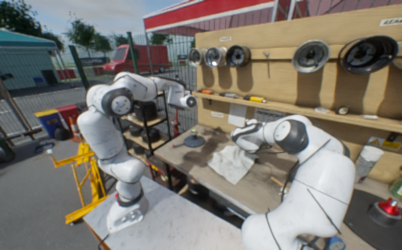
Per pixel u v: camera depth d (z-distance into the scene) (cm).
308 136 39.1
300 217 32.7
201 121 150.7
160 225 73.7
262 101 97.4
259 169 92.0
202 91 124.2
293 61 67.1
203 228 71.8
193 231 70.8
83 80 347.1
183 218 76.5
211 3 232.2
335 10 401.2
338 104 79.4
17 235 137.4
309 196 32.9
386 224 58.6
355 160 83.8
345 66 57.2
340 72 74.3
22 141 297.5
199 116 149.8
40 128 296.6
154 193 91.1
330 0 308.2
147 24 338.0
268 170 91.0
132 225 74.2
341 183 31.1
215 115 136.0
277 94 96.4
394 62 61.5
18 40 647.5
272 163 96.6
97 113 51.4
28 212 157.9
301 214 32.8
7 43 627.3
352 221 61.6
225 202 86.0
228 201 83.8
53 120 291.3
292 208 34.7
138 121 178.2
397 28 59.4
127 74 56.8
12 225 145.9
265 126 63.4
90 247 126.9
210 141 123.4
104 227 73.7
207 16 243.3
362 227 59.4
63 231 139.4
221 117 132.6
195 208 81.3
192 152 110.2
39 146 273.8
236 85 112.0
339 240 51.5
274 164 95.7
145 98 64.8
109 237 69.5
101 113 52.5
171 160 102.5
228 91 118.2
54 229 141.2
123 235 70.1
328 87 79.3
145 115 159.0
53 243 130.5
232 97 108.1
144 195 82.9
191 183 133.1
